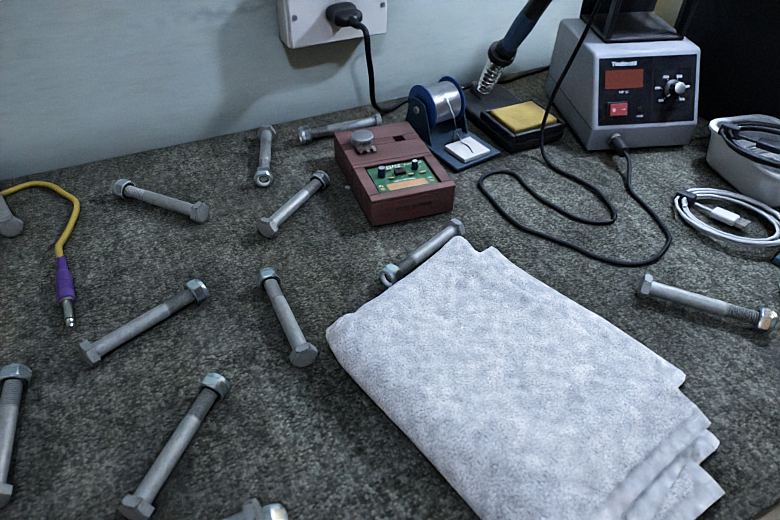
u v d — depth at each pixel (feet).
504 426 1.212
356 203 1.998
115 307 1.617
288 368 1.475
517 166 2.192
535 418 1.247
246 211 1.950
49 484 1.243
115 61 1.990
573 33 2.290
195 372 1.460
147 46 2.006
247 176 2.103
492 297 1.526
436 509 1.217
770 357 1.540
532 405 1.277
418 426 1.261
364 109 2.496
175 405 1.389
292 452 1.305
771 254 1.846
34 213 1.915
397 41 2.425
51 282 1.683
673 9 3.043
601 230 1.918
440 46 2.535
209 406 1.347
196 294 1.592
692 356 1.535
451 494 1.242
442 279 1.566
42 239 1.821
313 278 1.719
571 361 1.372
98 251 1.786
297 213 1.949
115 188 1.944
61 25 1.860
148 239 1.833
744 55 2.258
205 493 1.232
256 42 2.164
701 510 1.213
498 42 2.265
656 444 1.247
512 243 1.859
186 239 1.837
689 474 1.256
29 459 1.283
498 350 1.391
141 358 1.489
